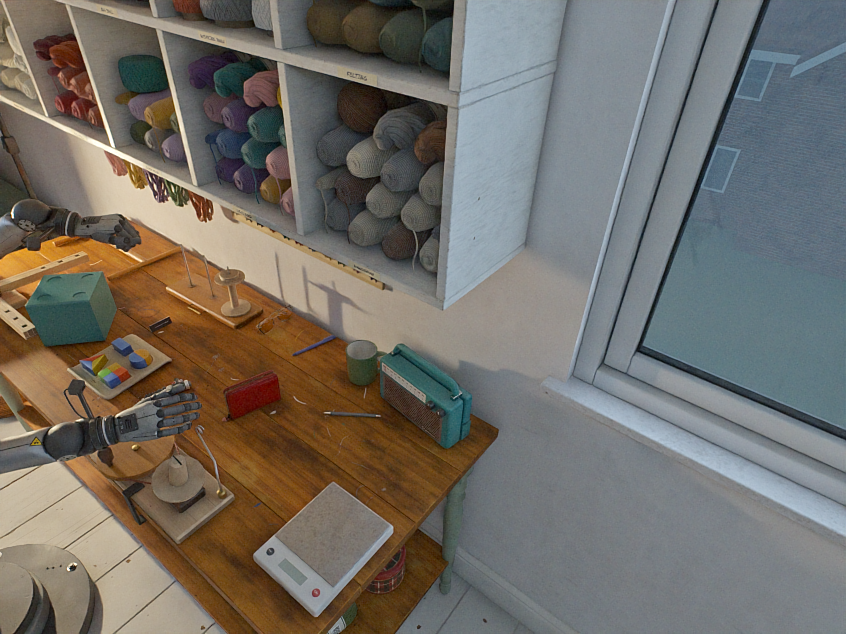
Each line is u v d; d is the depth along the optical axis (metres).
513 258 1.090
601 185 0.910
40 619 1.579
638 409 1.102
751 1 0.729
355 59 0.811
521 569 1.585
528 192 0.966
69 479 2.045
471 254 0.885
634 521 1.218
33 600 1.570
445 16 0.776
